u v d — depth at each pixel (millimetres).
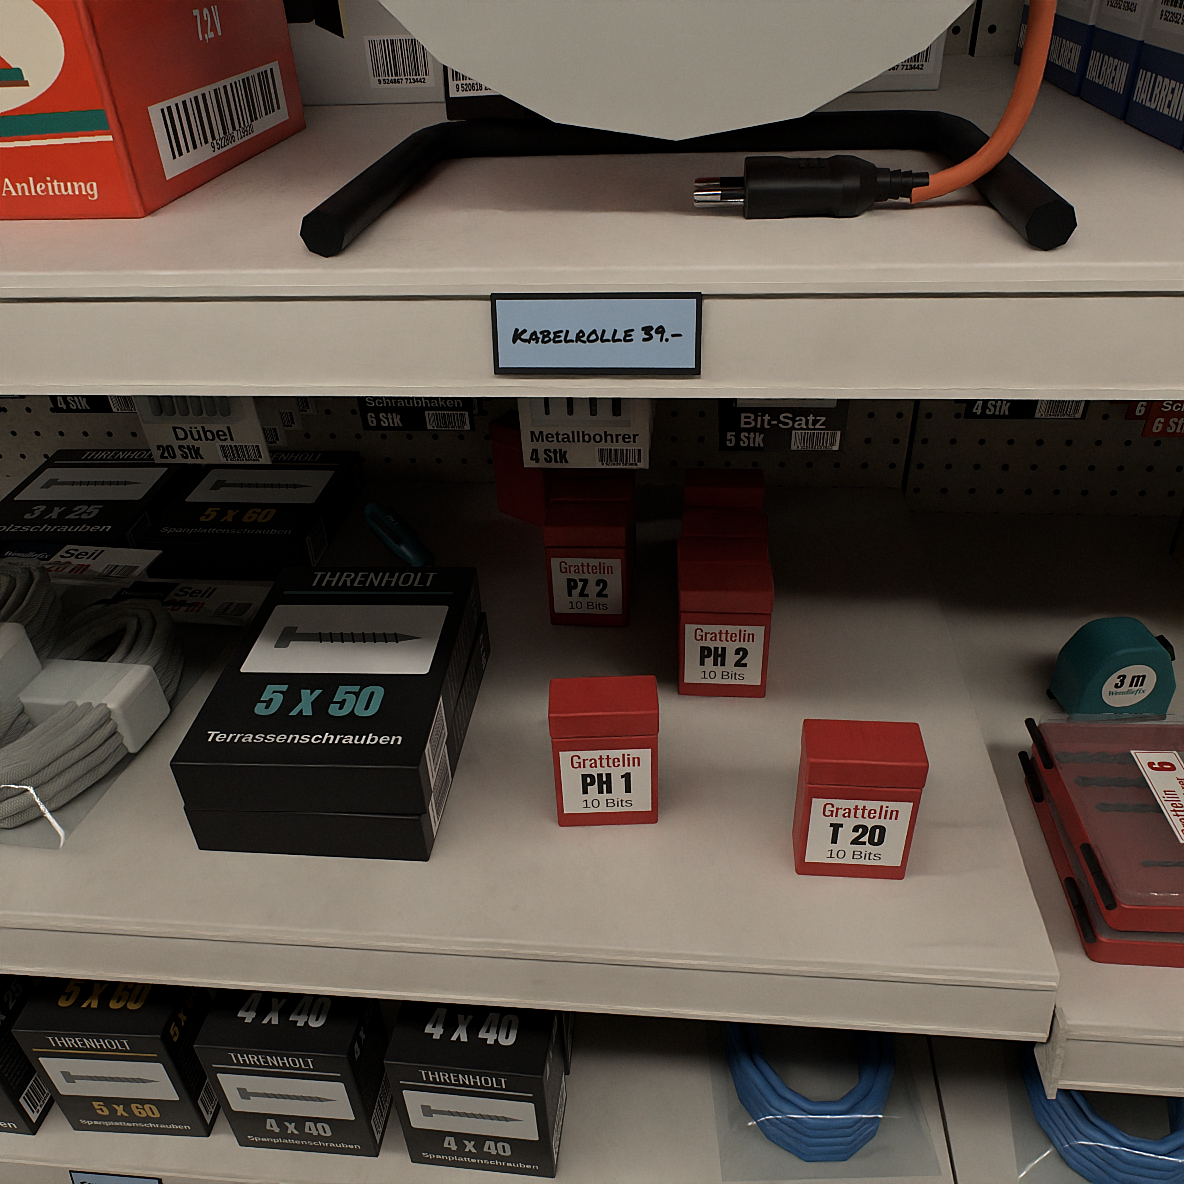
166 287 341
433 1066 640
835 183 356
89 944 564
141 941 559
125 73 387
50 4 361
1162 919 510
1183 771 570
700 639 664
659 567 830
